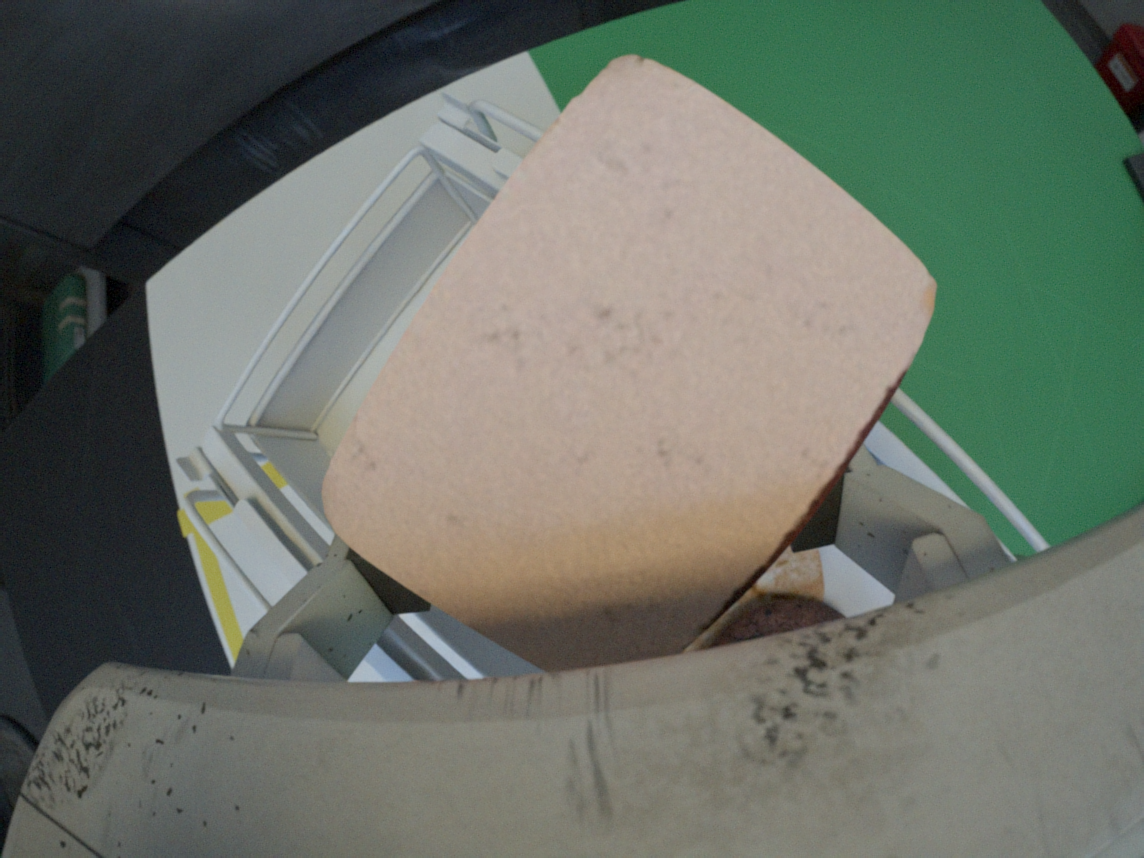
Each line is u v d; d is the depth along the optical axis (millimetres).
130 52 328
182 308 373
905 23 300
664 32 328
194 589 352
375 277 260
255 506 212
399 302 295
